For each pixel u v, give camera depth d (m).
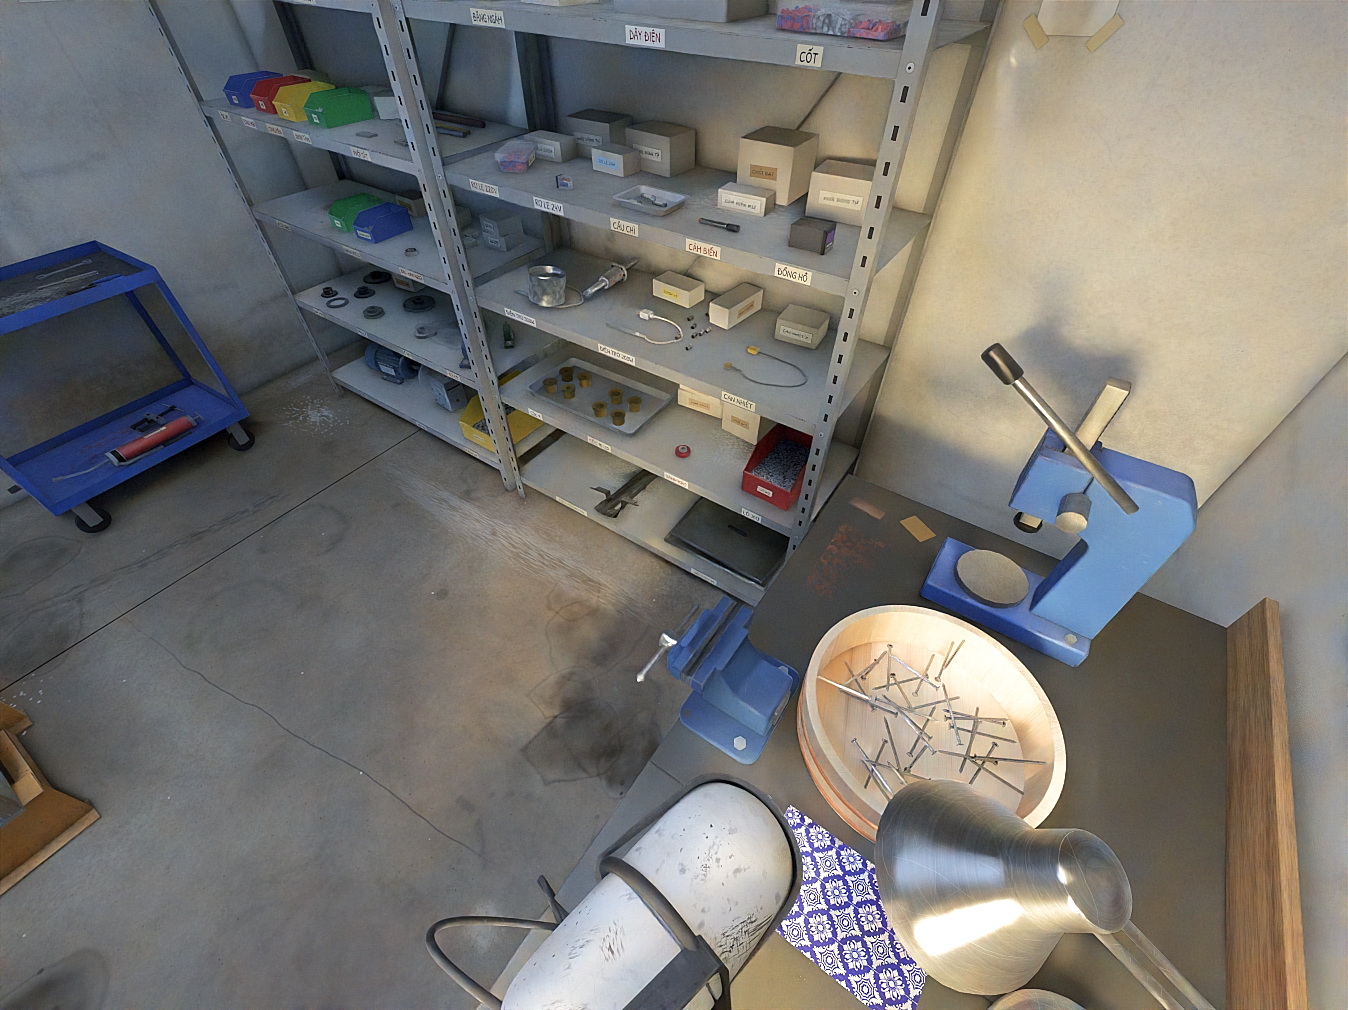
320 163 2.561
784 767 0.811
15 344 2.160
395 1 1.280
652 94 1.541
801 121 1.353
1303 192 1.002
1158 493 0.727
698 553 2.024
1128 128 1.075
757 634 0.961
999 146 1.196
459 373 2.101
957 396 1.565
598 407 1.937
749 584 1.937
